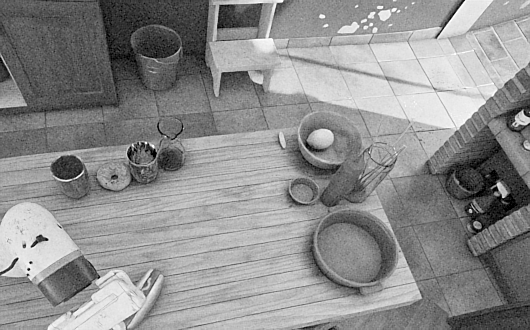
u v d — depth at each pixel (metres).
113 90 2.106
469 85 2.678
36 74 1.906
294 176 1.083
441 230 2.162
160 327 0.870
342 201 1.067
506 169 2.106
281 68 2.534
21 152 2.051
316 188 1.049
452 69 2.727
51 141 2.100
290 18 2.412
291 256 0.981
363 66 2.636
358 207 1.065
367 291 0.911
